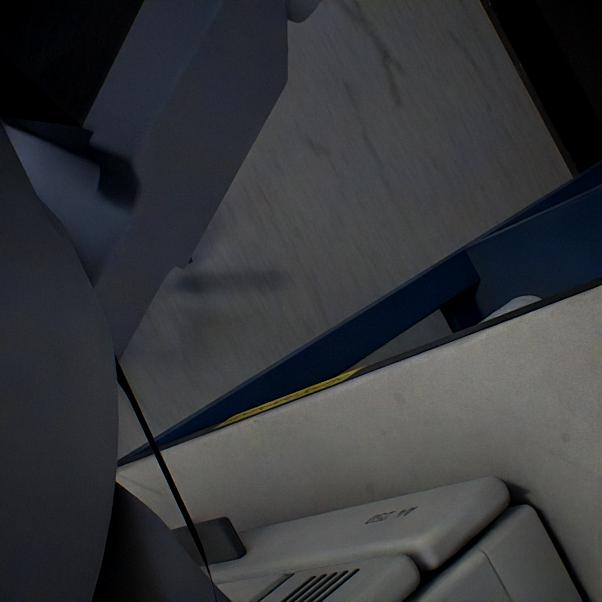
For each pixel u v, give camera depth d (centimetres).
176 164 9.3
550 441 47.8
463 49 131.4
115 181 8.9
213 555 57.4
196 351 100.6
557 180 134.5
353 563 46.4
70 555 5.3
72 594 5.5
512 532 47.7
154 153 8.8
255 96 10.3
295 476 59.5
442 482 52.8
